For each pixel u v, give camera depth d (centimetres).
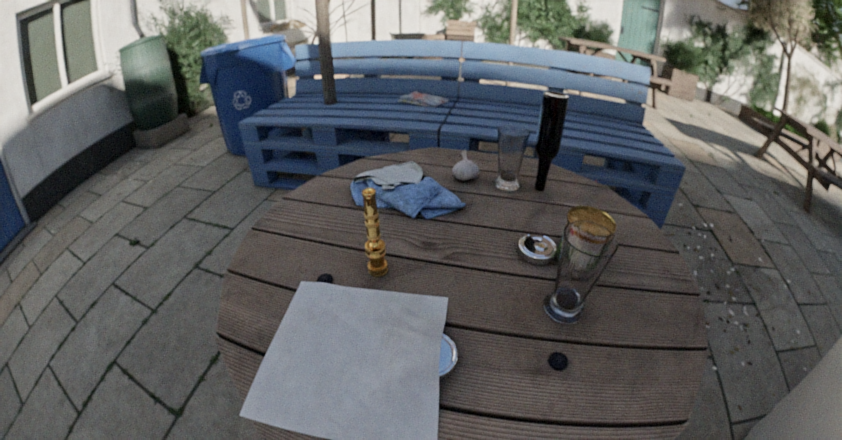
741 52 433.6
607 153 129.6
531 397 33.7
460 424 31.4
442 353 37.4
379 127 149.4
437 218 64.2
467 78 189.3
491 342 40.6
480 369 37.2
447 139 145.0
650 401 30.9
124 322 95.2
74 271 112.9
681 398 30.2
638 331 40.1
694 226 154.5
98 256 125.9
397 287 48.9
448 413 32.5
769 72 418.3
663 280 48.2
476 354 39.1
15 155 115.1
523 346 39.8
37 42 111.6
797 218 160.7
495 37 582.3
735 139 321.0
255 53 191.2
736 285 113.2
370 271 50.5
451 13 576.5
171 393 76.2
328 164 167.7
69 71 168.6
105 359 78.4
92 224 151.4
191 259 131.0
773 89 438.4
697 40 463.4
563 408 32.1
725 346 87.9
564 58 170.8
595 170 140.7
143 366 81.5
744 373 75.6
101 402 63.4
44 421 41.5
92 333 85.8
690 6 437.5
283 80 224.0
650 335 39.3
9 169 111.3
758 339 85.7
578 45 399.4
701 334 37.8
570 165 137.4
